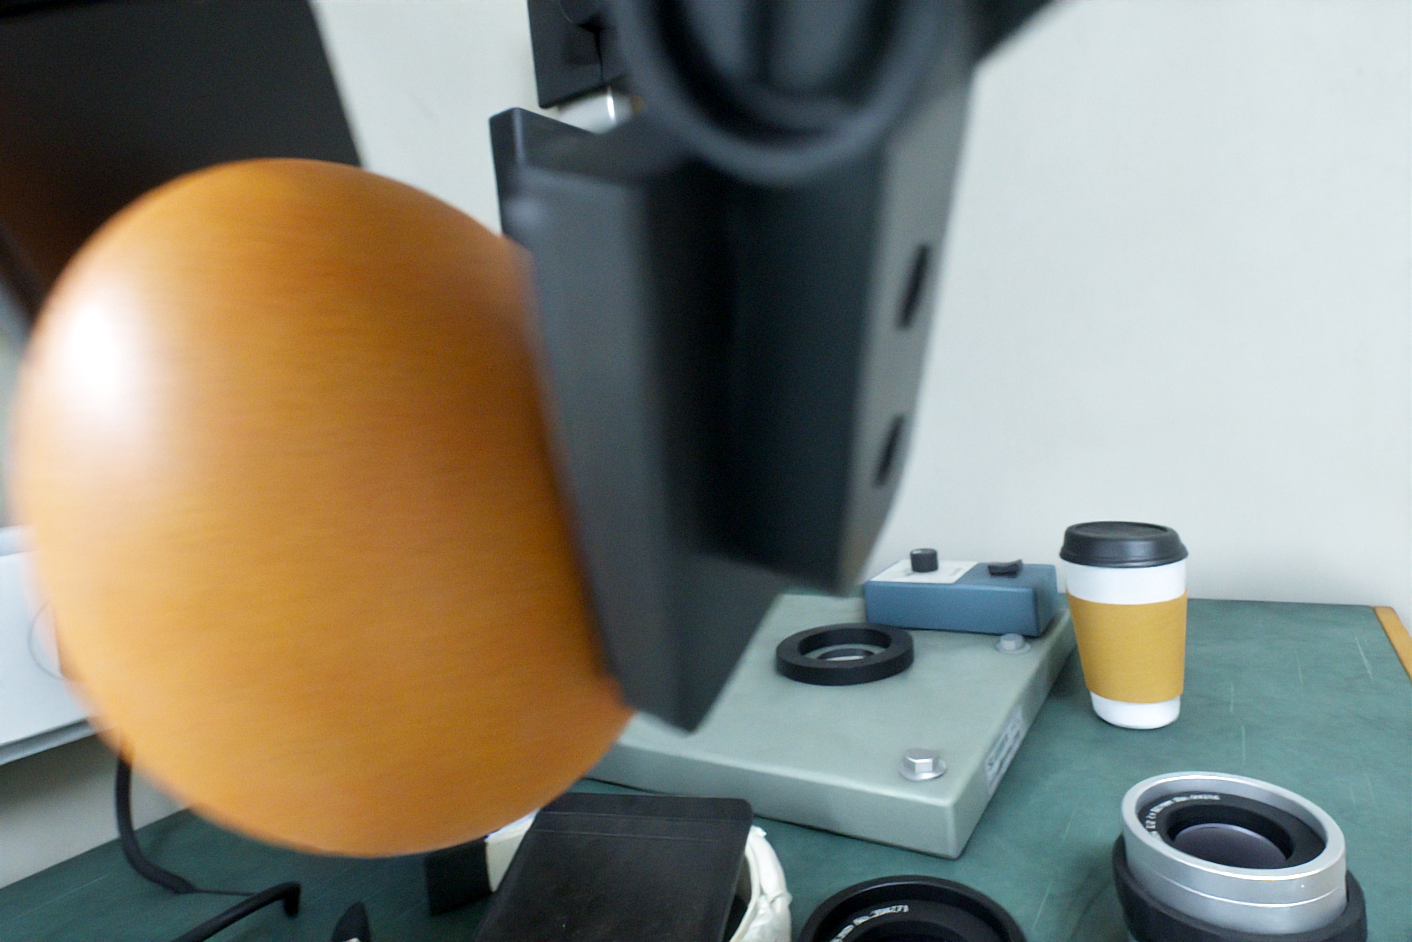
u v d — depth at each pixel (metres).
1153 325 0.646
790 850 0.345
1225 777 0.266
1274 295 0.601
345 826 0.050
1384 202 0.563
